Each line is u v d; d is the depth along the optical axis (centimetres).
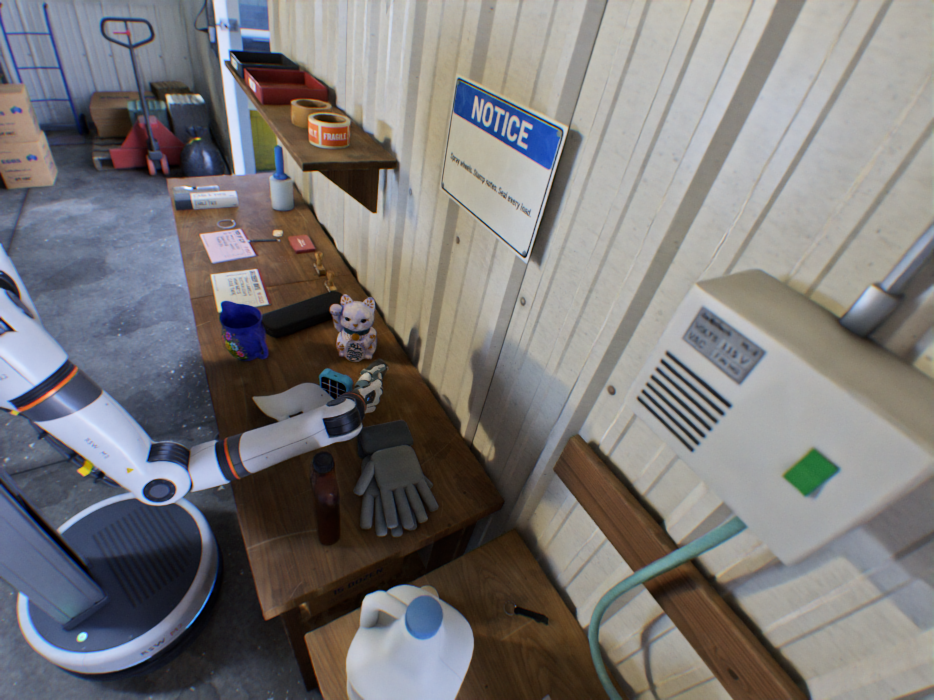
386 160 99.6
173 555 130.9
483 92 69.5
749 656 48.2
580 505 75.9
